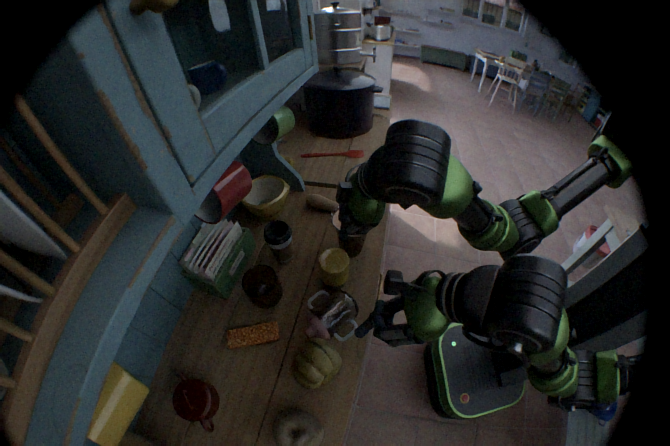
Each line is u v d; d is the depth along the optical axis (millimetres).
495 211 309
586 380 227
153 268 180
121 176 168
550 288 145
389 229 1750
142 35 96
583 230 1547
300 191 759
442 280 258
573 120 2987
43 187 176
